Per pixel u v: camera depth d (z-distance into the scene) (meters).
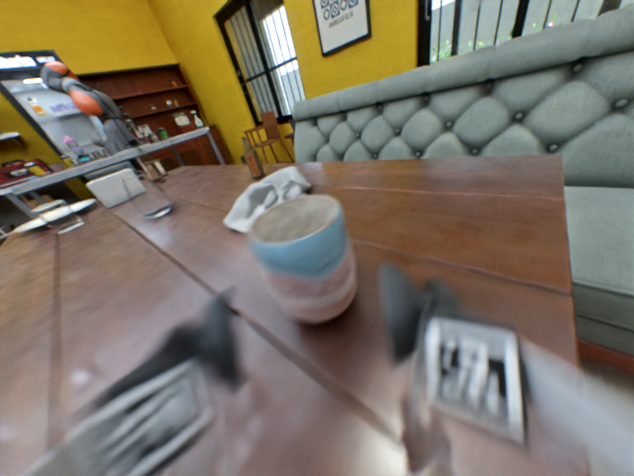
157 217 0.616
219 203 0.580
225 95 3.292
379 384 0.153
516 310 0.171
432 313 0.061
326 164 0.628
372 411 0.142
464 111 0.934
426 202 0.330
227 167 0.979
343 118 1.353
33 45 2.551
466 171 0.379
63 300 0.363
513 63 0.787
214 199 0.622
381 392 0.149
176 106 3.507
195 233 0.455
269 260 0.150
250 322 0.235
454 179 0.366
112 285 0.363
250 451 0.141
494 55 0.817
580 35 0.683
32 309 0.364
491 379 0.051
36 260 0.569
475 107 0.897
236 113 3.373
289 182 0.471
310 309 0.174
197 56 3.184
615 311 0.501
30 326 0.324
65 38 2.708
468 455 0.117
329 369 0.169
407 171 0.442
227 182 0.749
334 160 1.415
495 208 0.278
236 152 4.002
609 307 0.503
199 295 0.284
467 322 0.054
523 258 0.208
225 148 3.997
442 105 0.971
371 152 1.251
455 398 0.055
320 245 0.144
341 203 0.399
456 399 0.055
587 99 0.710
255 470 0.133
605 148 0.712
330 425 0.141
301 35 2.115
